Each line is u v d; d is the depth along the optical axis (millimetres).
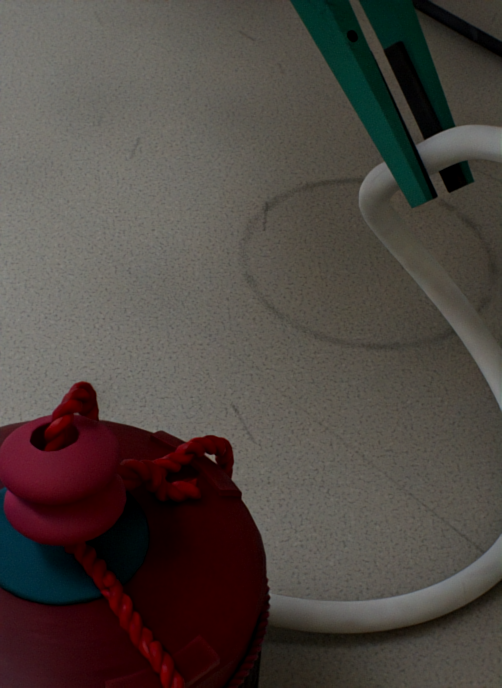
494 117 492
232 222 449
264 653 345
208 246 442
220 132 480
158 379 404
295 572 361
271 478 382
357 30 323
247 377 406
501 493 381
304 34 521
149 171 465
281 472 383
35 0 530
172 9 529
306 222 451
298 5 326
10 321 417
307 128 483
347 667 343
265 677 340
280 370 408
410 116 490
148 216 450
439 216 456
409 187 326
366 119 326
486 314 427
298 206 456
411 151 325
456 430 395
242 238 445
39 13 524
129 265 435
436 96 332
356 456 388
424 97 331
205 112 487
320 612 343
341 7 322
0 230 443
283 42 517
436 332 421
